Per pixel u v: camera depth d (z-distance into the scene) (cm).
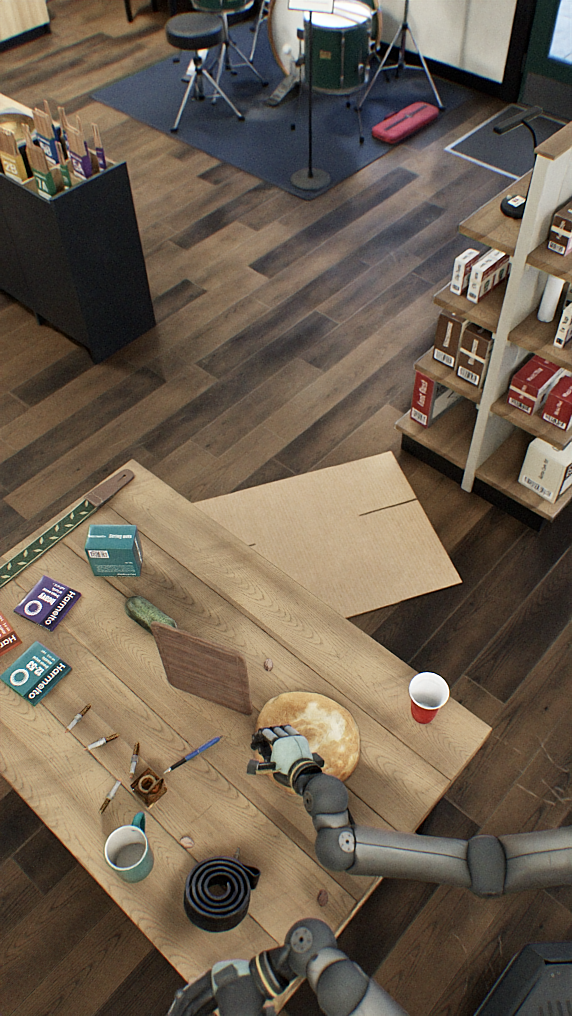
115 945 219.1
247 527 304.1
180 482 319.2
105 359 364.6
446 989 211.3
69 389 353.0
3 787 246.1
